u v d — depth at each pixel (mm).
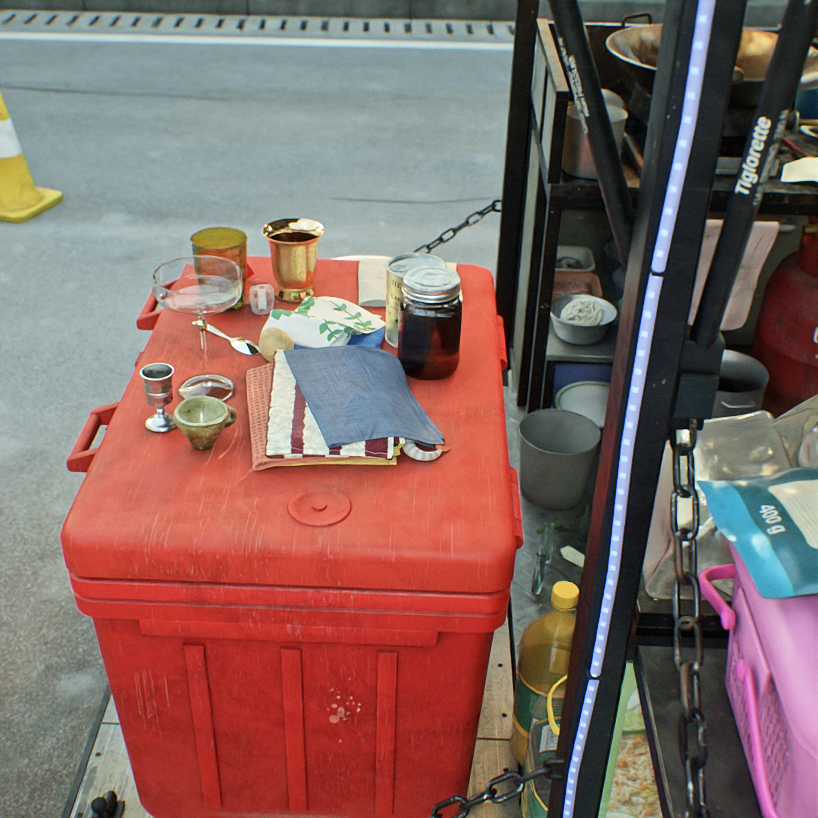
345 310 1569
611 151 886
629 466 958
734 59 781
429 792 1400
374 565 1165
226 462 1280
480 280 1701
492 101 5497
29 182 4174
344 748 1355
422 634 1223
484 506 1223
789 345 2295
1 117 4024
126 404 1380
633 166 2030
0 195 4125
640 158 1988
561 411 2177
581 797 1210
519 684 1553
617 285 2294
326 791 1405
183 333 1534
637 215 893
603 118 872
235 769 1385
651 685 1035
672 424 970
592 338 2173
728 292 866
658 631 1132
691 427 963
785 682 792
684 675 905
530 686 1526
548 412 2177
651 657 1065
